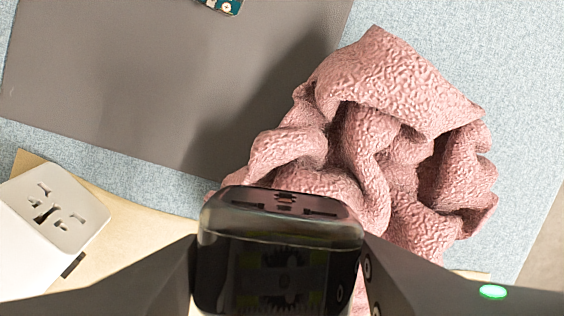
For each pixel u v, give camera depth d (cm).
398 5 22.1
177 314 10.0
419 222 21.7
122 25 20.5
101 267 23.8
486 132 21.0
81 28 20.3
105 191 22.8
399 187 22.8
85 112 21.4
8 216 16.4
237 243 10.4
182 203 23.5
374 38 18.0
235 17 21.0
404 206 22.3
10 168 22.0
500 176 25.2
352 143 19.5
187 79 21.5
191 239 12.2
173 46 21.0
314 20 21.5
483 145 21.6
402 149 21.3
